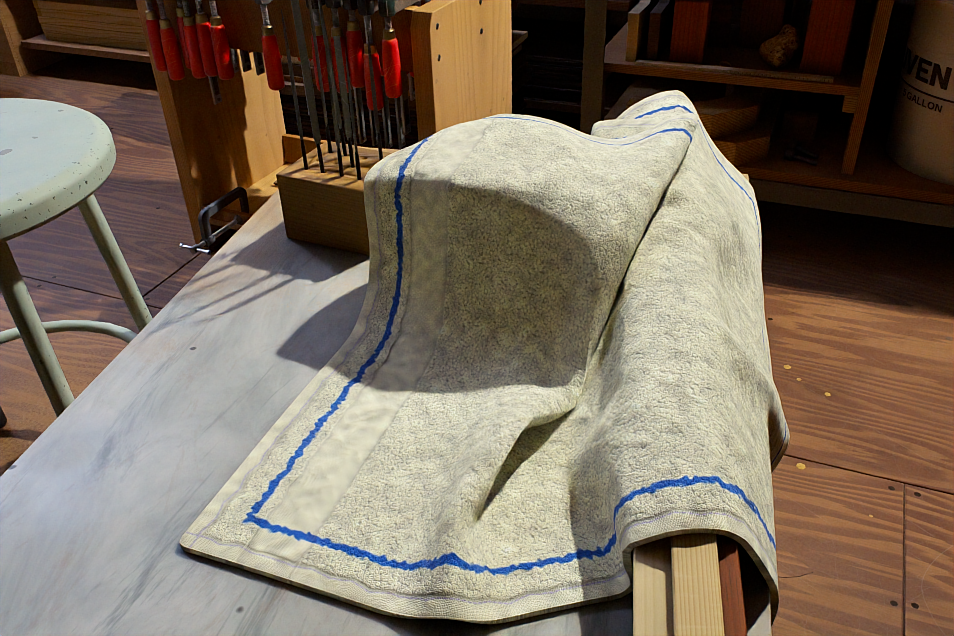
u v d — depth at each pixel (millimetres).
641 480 393
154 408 520
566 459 465
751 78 1452
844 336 1339
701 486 381
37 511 452
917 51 1396
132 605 401
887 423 1170
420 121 1261
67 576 416
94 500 458
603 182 533
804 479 1088
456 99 1296
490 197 526
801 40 1463
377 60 1205
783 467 1107
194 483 466
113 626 392
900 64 1878
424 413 503
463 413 499
